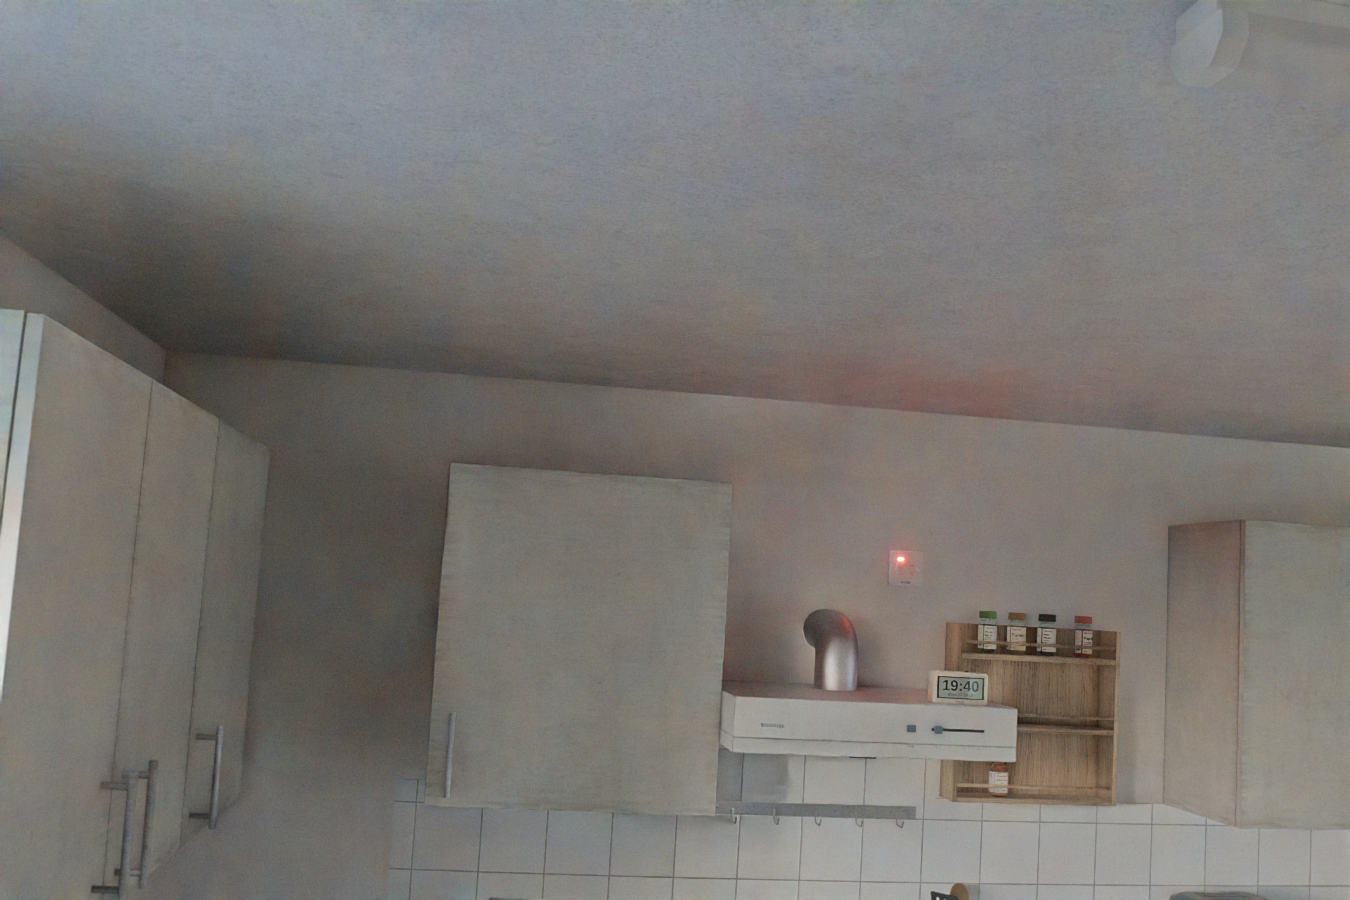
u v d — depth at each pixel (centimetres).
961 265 171.0
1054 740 297.6
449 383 285.8
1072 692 299.6
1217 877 299.8
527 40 107.9
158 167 148.0
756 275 183.1
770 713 242.3
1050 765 296.8
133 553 156.8
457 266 188.0
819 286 187.3
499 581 250.2
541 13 102.6
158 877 265.1
